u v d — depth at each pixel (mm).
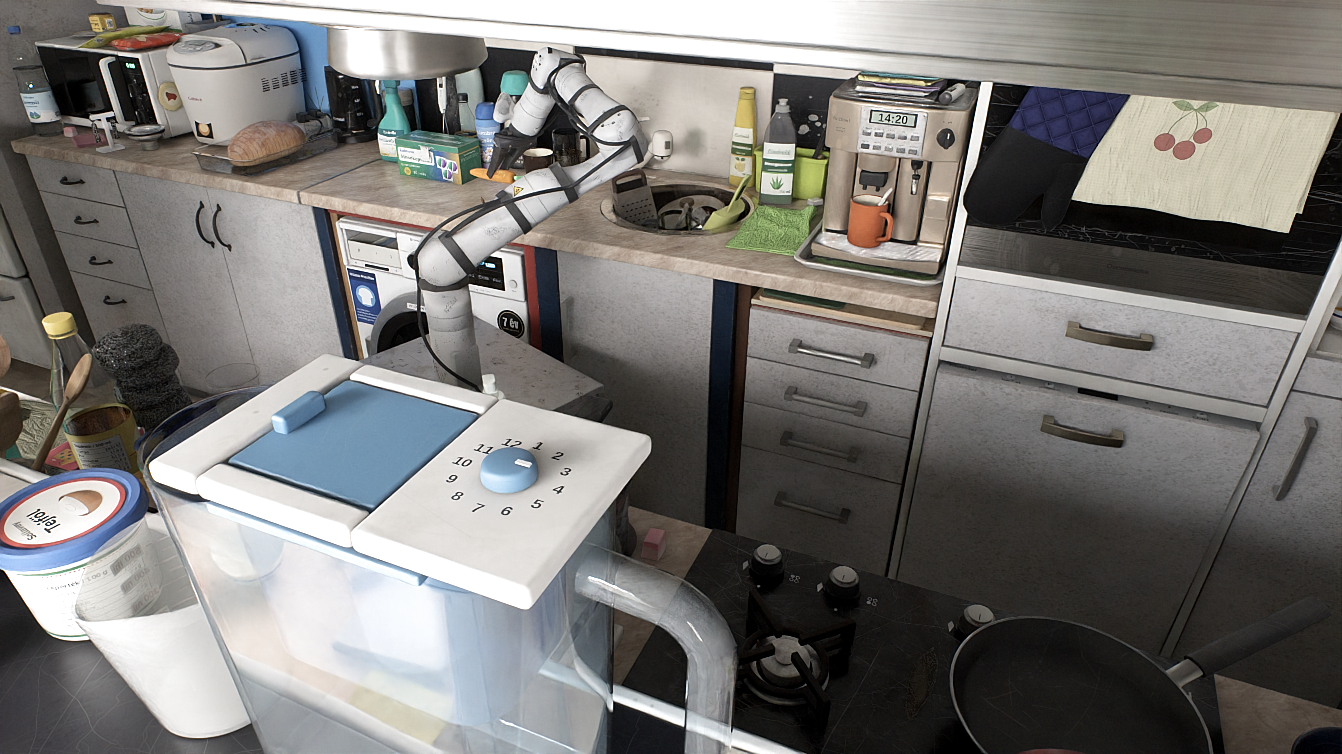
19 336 3195
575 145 2382
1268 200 1396
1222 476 1667
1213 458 1655
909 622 1003
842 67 176
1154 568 1834
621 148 1627
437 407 373
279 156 2555
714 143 2425
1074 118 1435
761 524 2258
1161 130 1410
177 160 2573
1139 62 155
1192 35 150
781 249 1982
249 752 508
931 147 1713
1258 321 1539
